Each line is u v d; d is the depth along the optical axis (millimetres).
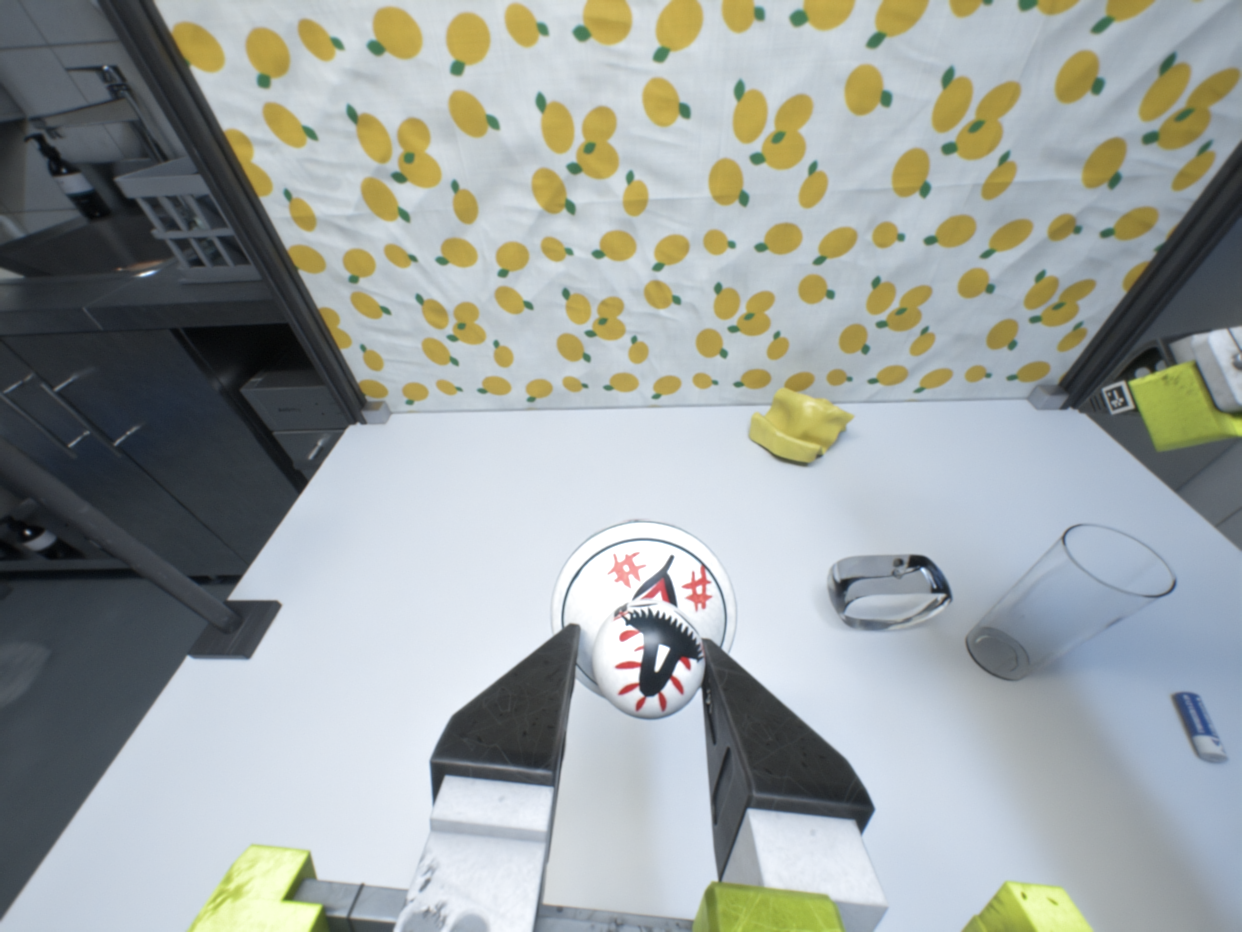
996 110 445
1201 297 744
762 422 617
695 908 310
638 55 425
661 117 457
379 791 367
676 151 476
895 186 492
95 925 319
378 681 430
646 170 489
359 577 514
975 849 324
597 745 382
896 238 529
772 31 411
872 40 413
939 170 481
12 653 1273
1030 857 319
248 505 1059
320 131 473
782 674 416
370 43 424
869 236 528
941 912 302
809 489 573
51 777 1047
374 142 478
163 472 984
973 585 469
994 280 559
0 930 320
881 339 618
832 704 396
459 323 621
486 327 624
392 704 414
